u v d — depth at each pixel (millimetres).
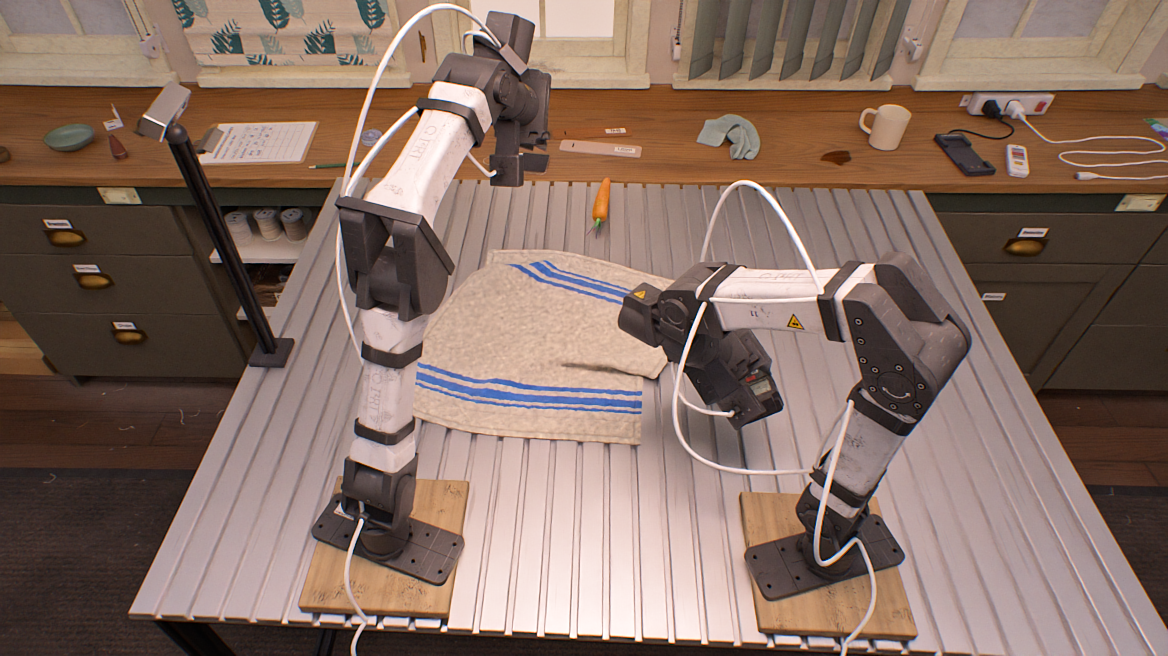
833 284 650
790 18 1803
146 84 1824
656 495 1003
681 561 932
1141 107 1826
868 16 1623
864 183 1626
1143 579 1816
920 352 618
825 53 1683
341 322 1253
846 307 621
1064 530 959
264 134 1788
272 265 2200
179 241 1826
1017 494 998
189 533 968
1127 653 848
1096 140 1740
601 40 1837
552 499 1001
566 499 1000
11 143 1774
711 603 892
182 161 921
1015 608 885
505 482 1020
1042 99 1780
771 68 1814
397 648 1709
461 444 1067
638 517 983
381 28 1698
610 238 1413
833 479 782
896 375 622
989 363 1171
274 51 1744
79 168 1693
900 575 898
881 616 861
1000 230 1734
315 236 1426
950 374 632
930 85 1770
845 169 1662
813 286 672
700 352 839
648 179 1639
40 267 1904
